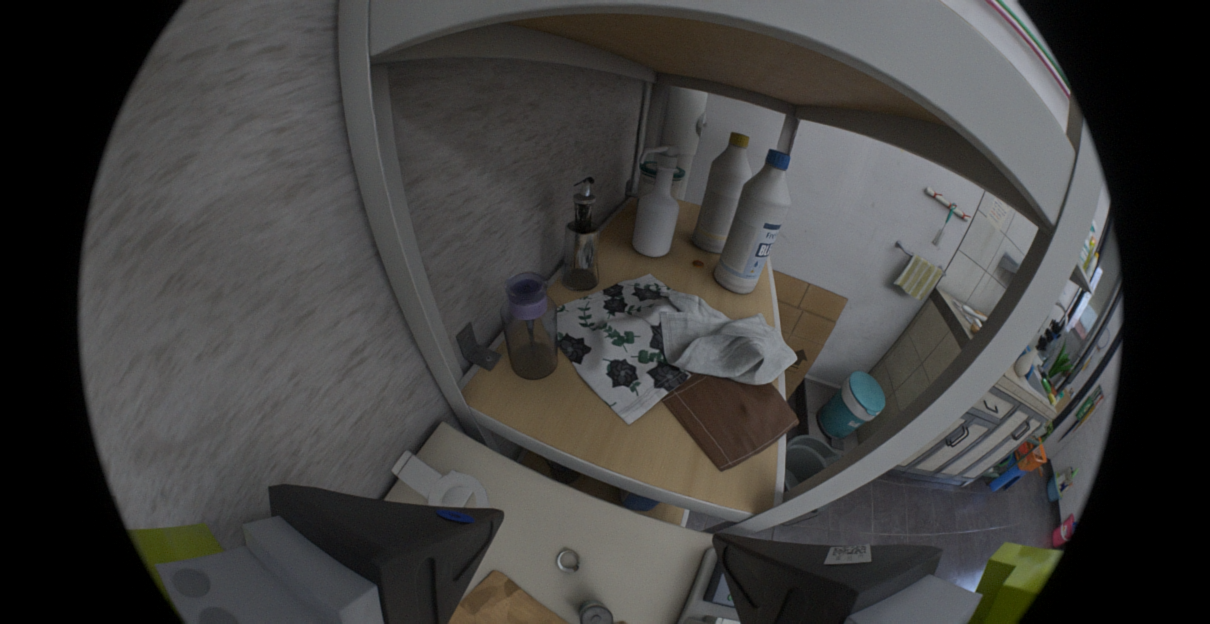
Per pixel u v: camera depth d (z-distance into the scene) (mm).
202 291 68
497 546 227
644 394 339
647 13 65
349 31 78
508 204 349
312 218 134
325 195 138
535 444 299
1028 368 342
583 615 158
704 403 336
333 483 183
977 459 621
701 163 977
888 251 833
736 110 809
